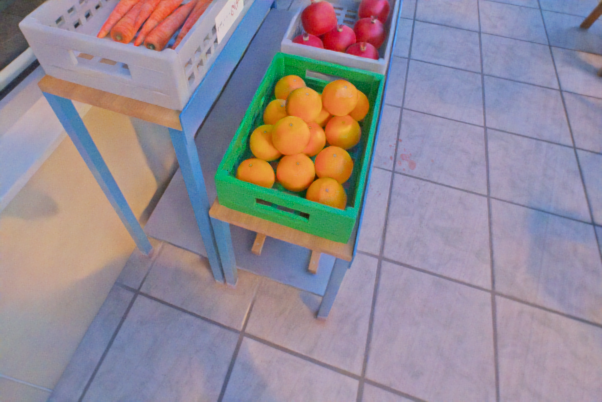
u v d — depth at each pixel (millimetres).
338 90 777
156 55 496
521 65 1676
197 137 1268
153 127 1074
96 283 974
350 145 794
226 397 892
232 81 1446
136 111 565
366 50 930
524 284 1057
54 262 799
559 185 1269
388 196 1250
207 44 582
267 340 972
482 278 1069
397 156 1354
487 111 1495
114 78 559
